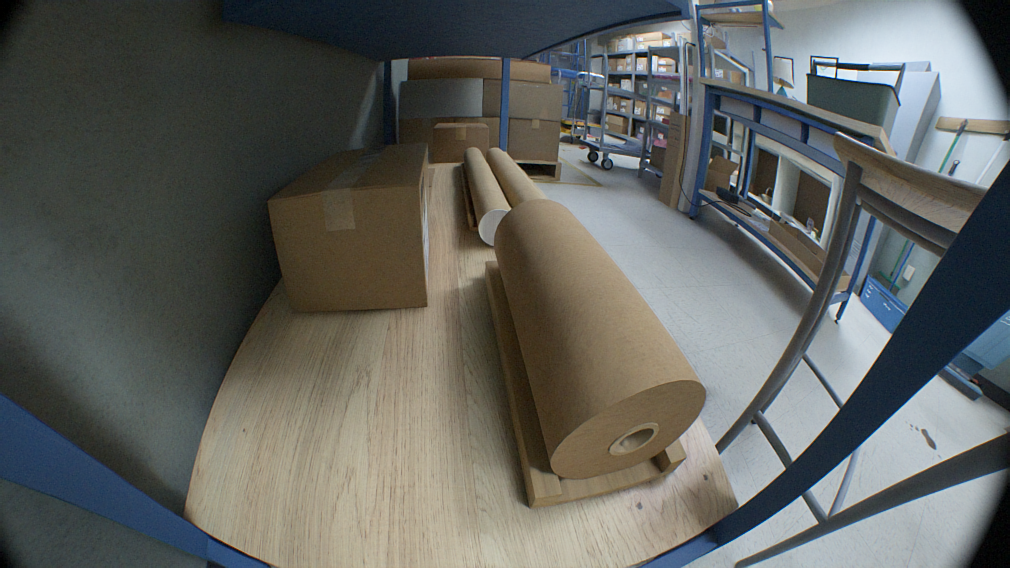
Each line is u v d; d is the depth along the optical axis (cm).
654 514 23.8
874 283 81.0
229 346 41.8
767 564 18.8
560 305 30.5
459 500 26.9
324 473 27.3
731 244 139.4
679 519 22.4
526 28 58.1
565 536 23.3
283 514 21.5
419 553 21.5
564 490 26.8
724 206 132.4
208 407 32.1
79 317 8.0
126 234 15.4
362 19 41.6
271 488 23.7
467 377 40.9
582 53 625.5
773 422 48.6
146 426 15.8
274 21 25.7
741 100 96.8
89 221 8.8
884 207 8.1
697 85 127.0
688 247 128.6
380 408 35.9
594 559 20.6
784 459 22.0
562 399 24.2
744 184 153.0
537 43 76.5
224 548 14.8
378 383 39.1
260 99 43.4
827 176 118.4
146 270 20.3
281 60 45.6
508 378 37.6
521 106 175.0
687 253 123.0
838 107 35.2
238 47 27.6
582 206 160.6
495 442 33.0
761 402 28.7
